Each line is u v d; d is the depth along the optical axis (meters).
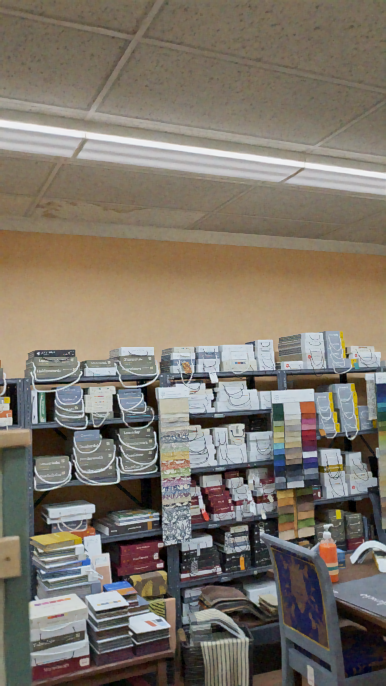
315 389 5.216
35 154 3.194
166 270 4.740
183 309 4.768
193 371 4.150
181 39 2.230
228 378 4.875
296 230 4.970
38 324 4.286
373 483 4.759
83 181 3.622
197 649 3.455
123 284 4.580
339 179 3.571
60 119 2.788
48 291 4.339
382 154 3.432
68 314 4.383
